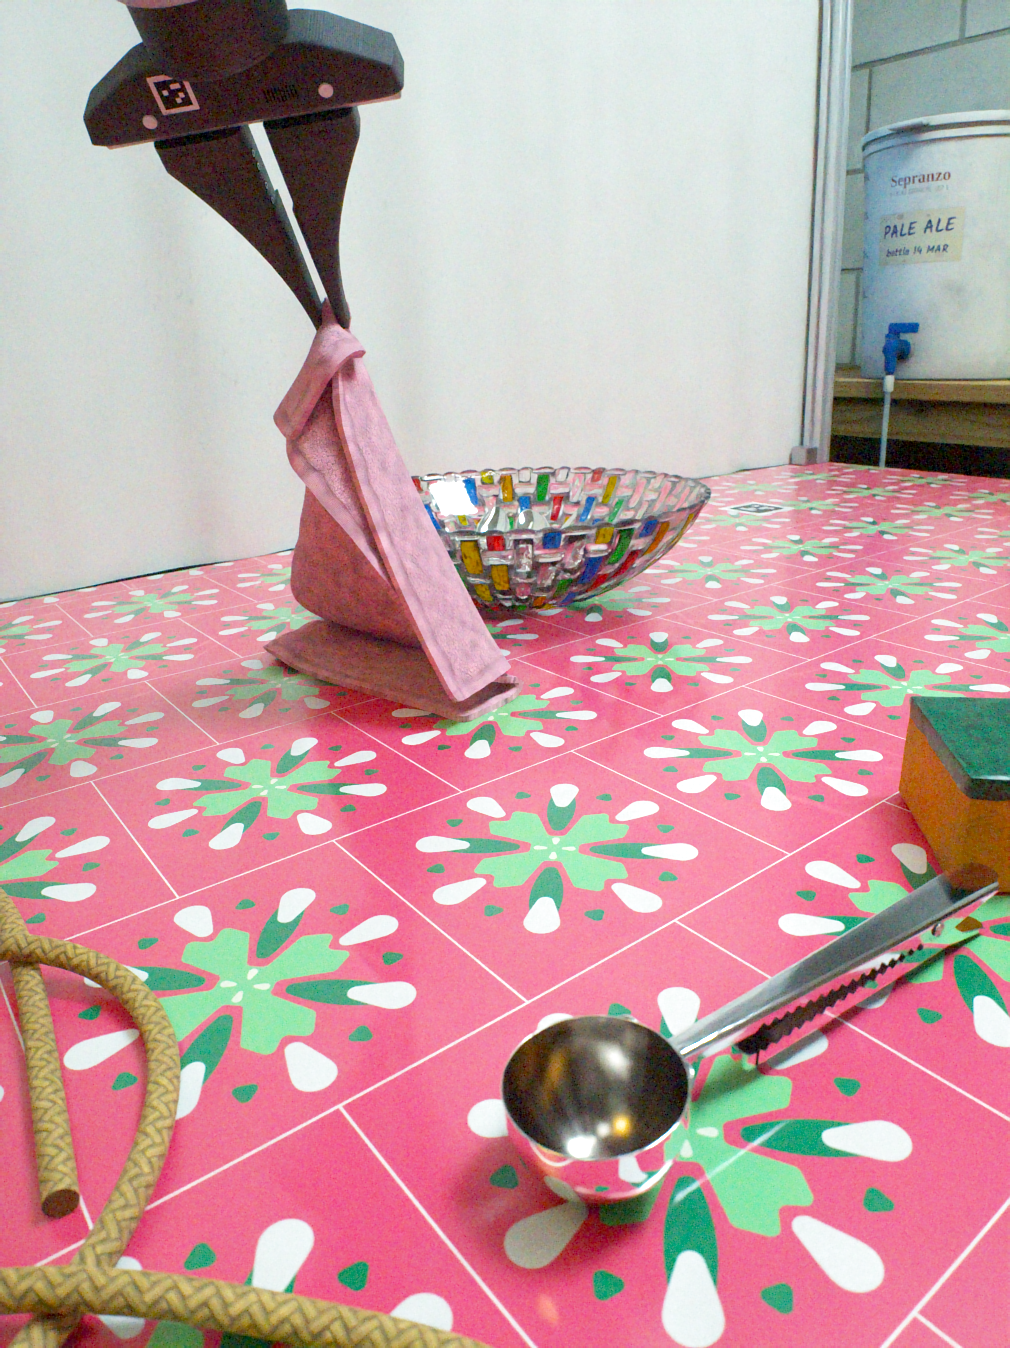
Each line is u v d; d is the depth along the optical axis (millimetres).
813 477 1258
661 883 338
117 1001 285
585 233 1057
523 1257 199
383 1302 190
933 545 841
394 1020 274
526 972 293
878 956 260
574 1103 231
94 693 554
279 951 308
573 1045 232
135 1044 267
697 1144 226
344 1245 203
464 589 515
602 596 715
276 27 321
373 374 948
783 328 1312
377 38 340
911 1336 177
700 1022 231
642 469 1223
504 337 1035
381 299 931
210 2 298
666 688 524
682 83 1090
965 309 1457
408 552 477
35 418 761
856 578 738
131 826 394
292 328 882
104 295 774
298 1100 245
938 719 352
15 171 704
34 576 792
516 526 800
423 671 556
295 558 564
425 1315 187
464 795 410
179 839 382
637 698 511
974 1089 237
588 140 1027
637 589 731
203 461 858
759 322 1290
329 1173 222
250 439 877
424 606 476
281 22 323
